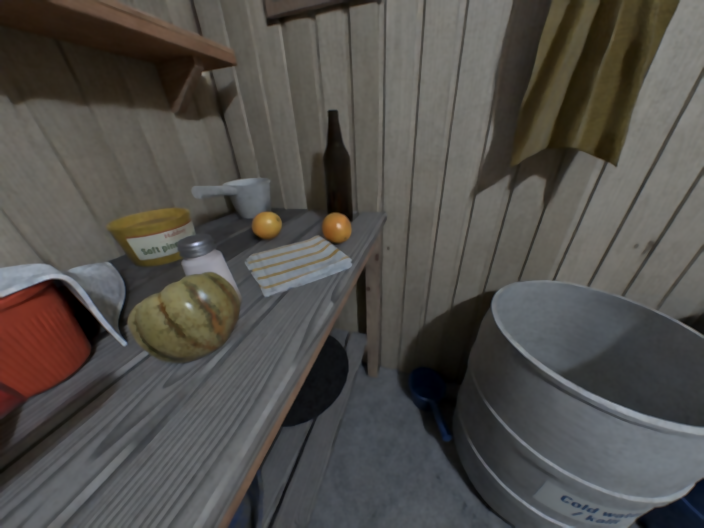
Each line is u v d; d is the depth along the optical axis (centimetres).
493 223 63.5
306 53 57.9
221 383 22.4
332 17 53.0
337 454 77.9
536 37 45.0
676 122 44.9
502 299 64.1
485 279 72.5
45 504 15.1
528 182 56.6
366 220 64.4
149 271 43.8
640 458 34.1
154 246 43.8
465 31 47.6
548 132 46.6
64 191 42.3
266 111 67.8
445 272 74.8
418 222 69.7
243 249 51.5
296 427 66.0
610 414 34.3
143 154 53.5
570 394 37.3
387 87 56.2
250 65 63.1
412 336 92.3
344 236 48.1
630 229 54.9
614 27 35.8
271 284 35.9
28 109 37.9
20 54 36.2
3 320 18.5
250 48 61.1
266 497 53.1
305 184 75.8
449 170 60.6
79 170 43.9
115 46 43.6
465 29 47.5
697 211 49.8
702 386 44.0
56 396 22.0
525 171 55.8
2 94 35.1
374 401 93.0
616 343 58.9
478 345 57.9
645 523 59.4
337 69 57.5
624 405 58.8
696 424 43.7
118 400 21.3
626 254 57.5
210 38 62.9
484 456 57.7
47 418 20.1
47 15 32.5
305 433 64.7
